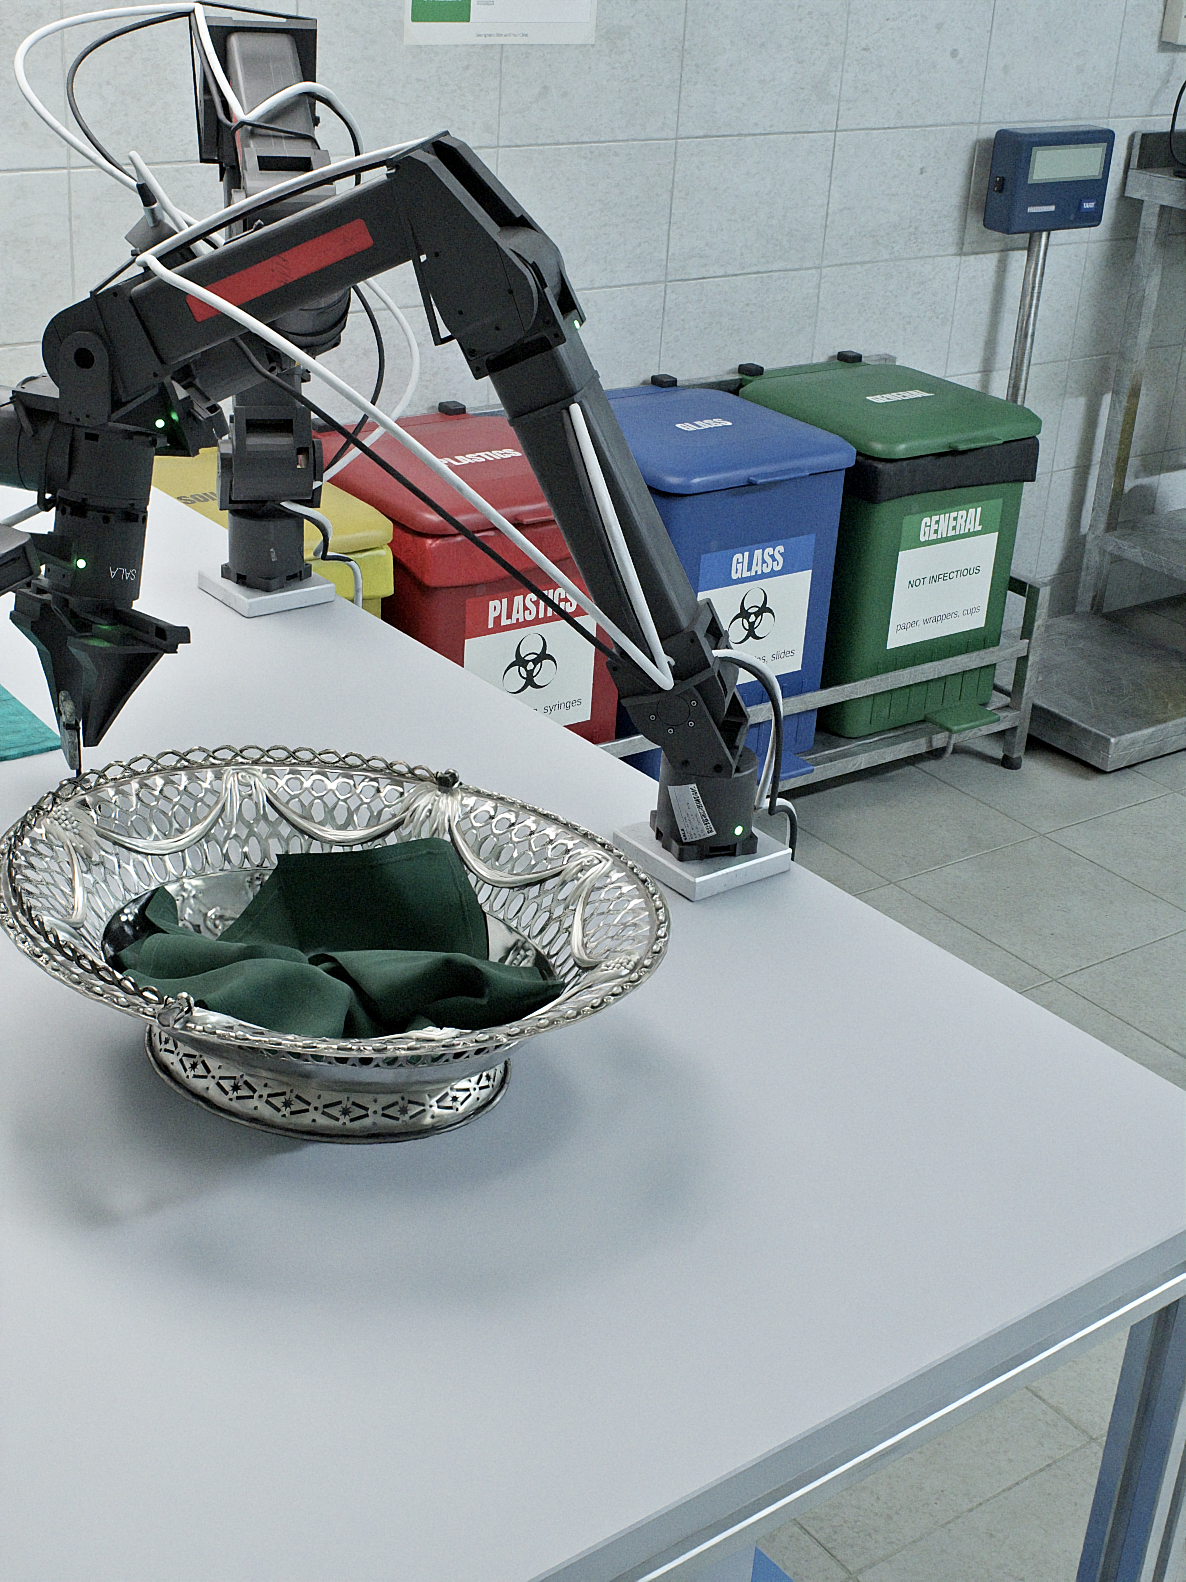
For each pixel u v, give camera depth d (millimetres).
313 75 1610
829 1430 893
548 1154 1051
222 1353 904
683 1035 1159
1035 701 3317
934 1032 1178
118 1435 856
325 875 1156
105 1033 1125
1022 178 3243
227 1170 1022
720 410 2920
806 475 2759
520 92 2763
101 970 982
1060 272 3514
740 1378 910
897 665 3064
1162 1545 1195
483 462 2629
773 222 3104
